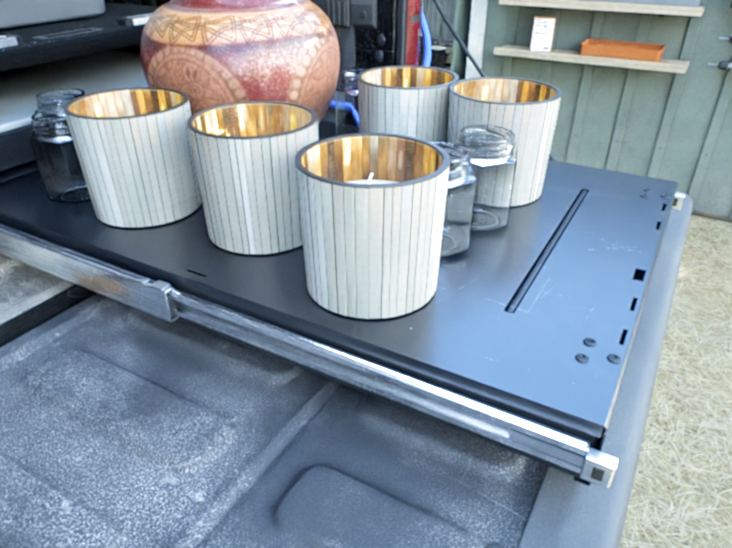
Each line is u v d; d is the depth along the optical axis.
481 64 3.014
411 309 0.504
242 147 0.530
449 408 0.458
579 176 0.779
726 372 1.851
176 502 0.445
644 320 0.634
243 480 0.462
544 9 2.750
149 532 0.424
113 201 0.630
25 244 0.653
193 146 0.561
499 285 0.546
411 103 0.692
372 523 0.422
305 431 0.508
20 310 0.654
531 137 0.650
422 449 0.489
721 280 2.324
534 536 0.410
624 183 0.758
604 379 0.434
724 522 1.388
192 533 0.422
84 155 0.612
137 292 0.582
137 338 0.621
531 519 0.423
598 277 0.558
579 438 0.407
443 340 0.474
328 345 0.502
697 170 2.733
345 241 0.459
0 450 0.487
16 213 0.681
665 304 0.669
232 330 0.554
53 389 0.544
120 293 0.598
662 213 0.680
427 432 0.498
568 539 0.408
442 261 0.584
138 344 0.612
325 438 0.500
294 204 0.579
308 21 0.719
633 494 1.454
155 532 0.423
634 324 0.493
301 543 0.415
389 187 0.430
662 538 1.351
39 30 0.874
